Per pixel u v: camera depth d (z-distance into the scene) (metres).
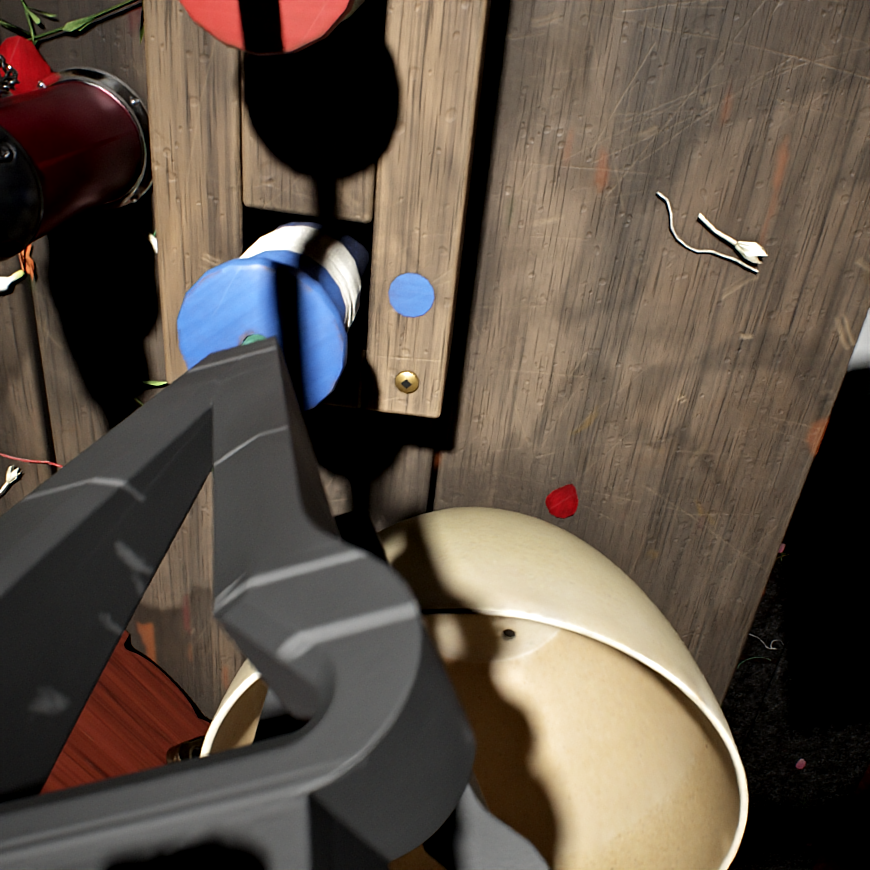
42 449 0.353
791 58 0.265
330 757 0.052
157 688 0.401
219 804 0.051
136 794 0.053
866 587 1.247
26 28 0.272
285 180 0.231
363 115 0.221
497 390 0.328
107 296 0.318
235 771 0.053
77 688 0.081
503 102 0.277
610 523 0.356
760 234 0.293
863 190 0.284
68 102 0.251
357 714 0.054
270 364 0.108
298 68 0.217
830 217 0.289
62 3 0.268
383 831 0.060
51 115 0.238
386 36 0.212
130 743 0.371
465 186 0.230
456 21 0.209
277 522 0.068
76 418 0.345
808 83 0.269
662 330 0.312
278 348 0.115
